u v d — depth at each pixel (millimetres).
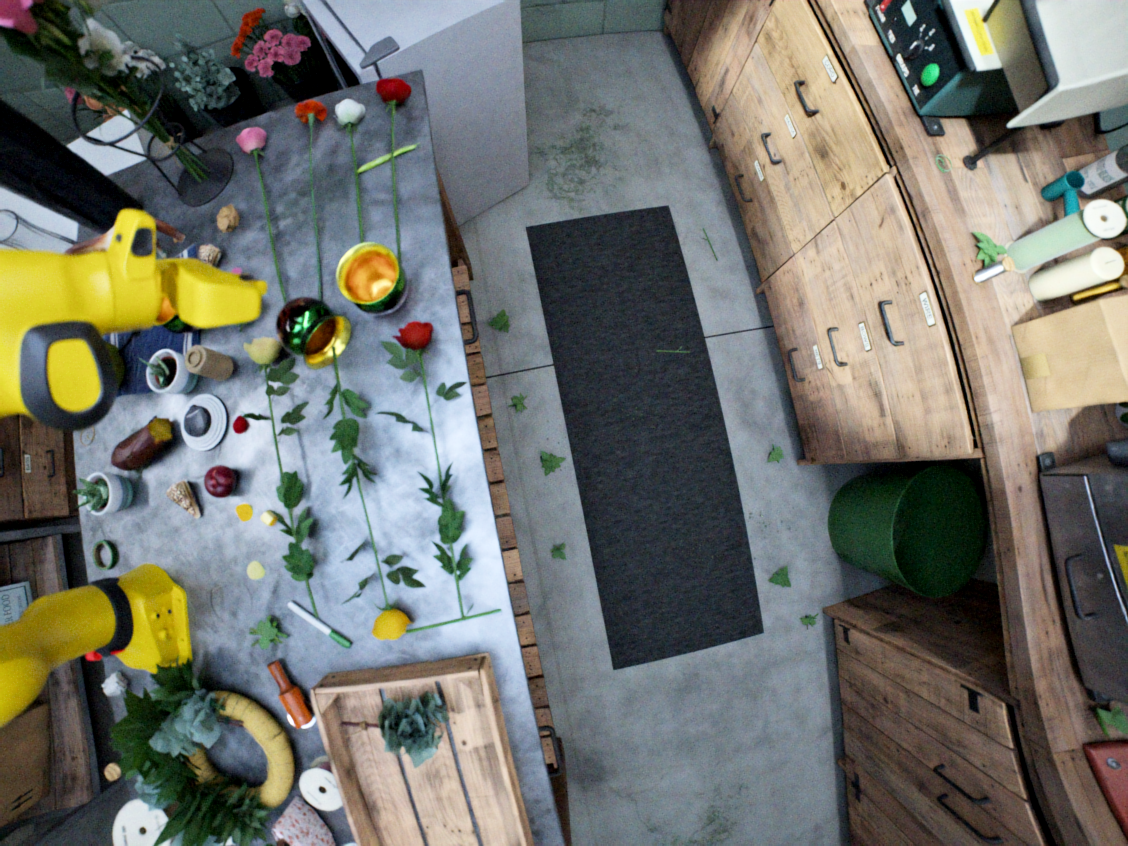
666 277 1717
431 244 796
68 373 331
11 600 1330
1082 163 825
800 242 1323
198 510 748
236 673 722
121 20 1263
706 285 1720
